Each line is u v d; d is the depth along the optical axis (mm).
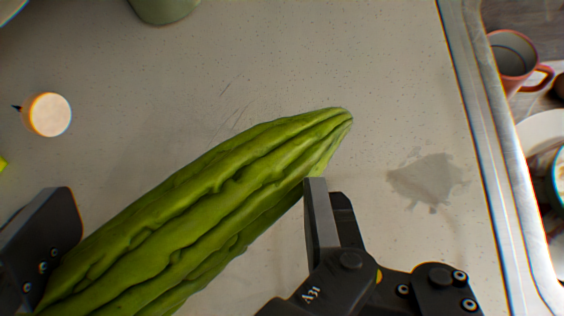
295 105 407
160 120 423
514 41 501
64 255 119
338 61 419
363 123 389
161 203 113
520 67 516
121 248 110
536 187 500
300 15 449
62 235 120
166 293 112
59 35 494
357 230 102
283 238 358
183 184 117
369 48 420
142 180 400
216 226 115
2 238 97
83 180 410
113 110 437
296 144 126
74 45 483
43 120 404
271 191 120
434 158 366
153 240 109
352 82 407
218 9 469
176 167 400
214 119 414
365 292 77
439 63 401
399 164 368
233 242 118
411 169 365
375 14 435
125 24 483
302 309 69
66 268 110
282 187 122
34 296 103
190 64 445
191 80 436
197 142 407
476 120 373
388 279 86
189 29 464
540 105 545
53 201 116
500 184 354
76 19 500
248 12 461
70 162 420
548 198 458
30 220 105
